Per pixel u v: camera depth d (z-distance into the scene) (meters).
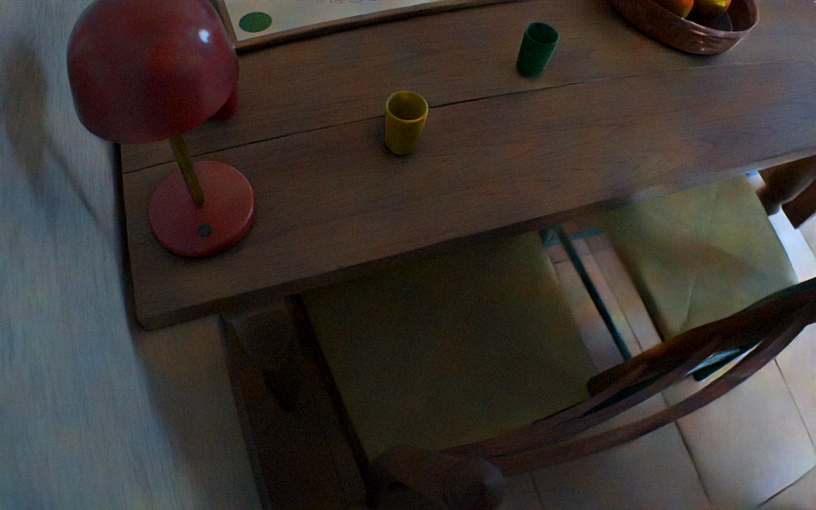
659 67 0.728
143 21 0.309
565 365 0.834
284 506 1.083
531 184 0.598
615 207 0.629
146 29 0.309
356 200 0.563
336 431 1.174
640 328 1.374
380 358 0.810
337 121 0.611
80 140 0.454
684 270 0.947
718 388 0.353
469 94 0.654
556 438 0.456
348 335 0.820
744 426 1.266
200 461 0.618
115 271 0.485
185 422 0.605
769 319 0.461
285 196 0.557
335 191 0.566
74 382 0.318
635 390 0.993
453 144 0.613
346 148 0.594
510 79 0.675
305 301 0.846
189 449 0.583
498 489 0.254
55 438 0.265
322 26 0.670
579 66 0.704
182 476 0.514
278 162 0.576
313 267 0.522
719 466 1.210
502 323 0.862
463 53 0.689
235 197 0.531
